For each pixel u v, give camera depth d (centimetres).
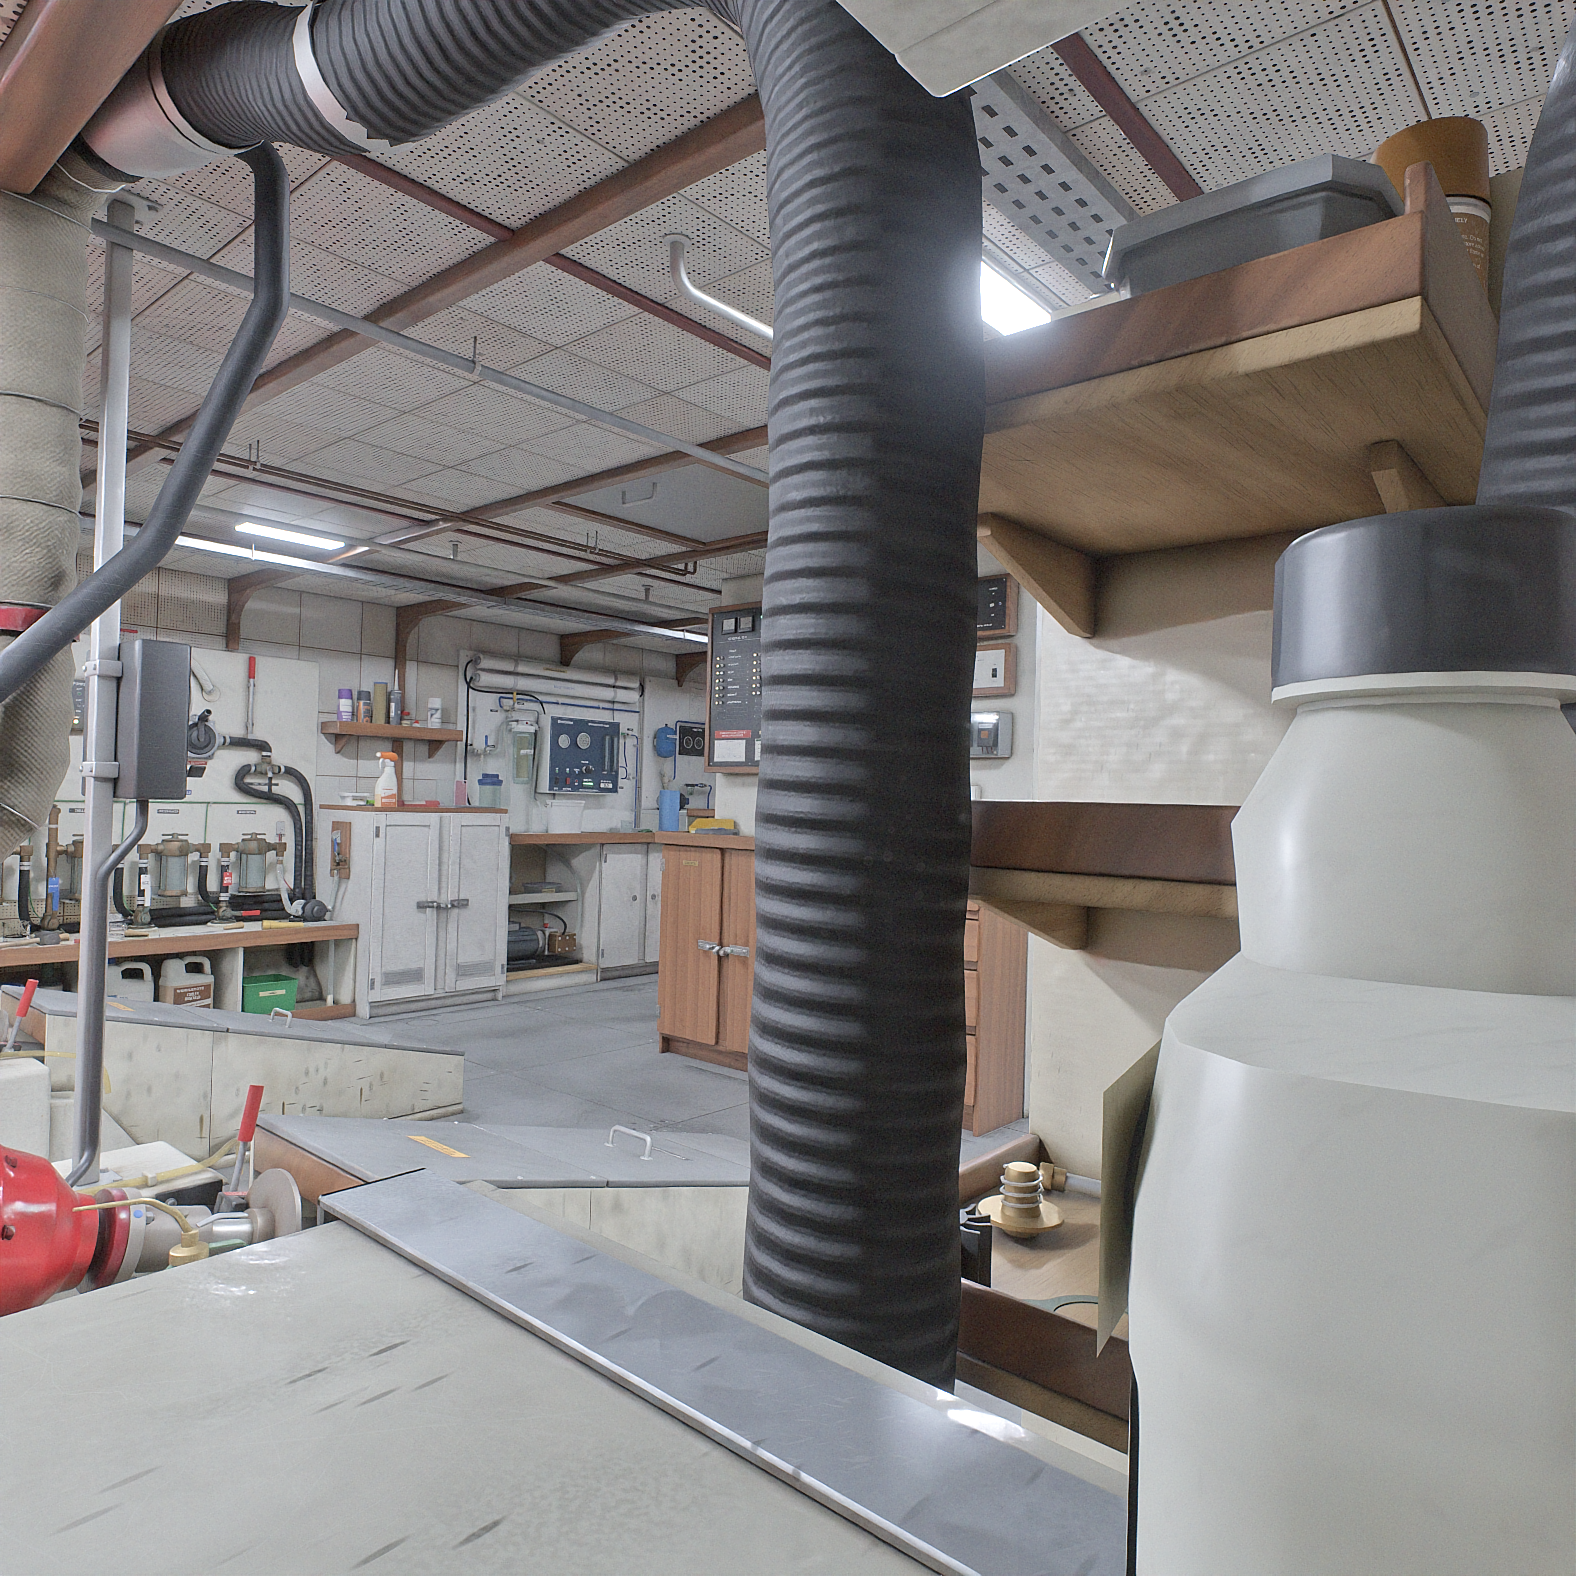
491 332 213.2
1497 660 11.1
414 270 188.6
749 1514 20.9
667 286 191.8
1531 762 11.0
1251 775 73.4
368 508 346.7
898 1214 46.3
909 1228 46.4
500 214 169.5
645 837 593.6
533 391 224.8
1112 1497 21.1
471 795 567.9
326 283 194.4
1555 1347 6.8
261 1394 24.5
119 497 168.0
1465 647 11.2
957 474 47.7
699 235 174.2
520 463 297.4
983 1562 19.2
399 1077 319.5
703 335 208.9
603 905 576.8
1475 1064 8.4
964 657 48.3
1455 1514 6.8
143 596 449.5
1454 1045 8.8
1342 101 137.0
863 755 46.3
